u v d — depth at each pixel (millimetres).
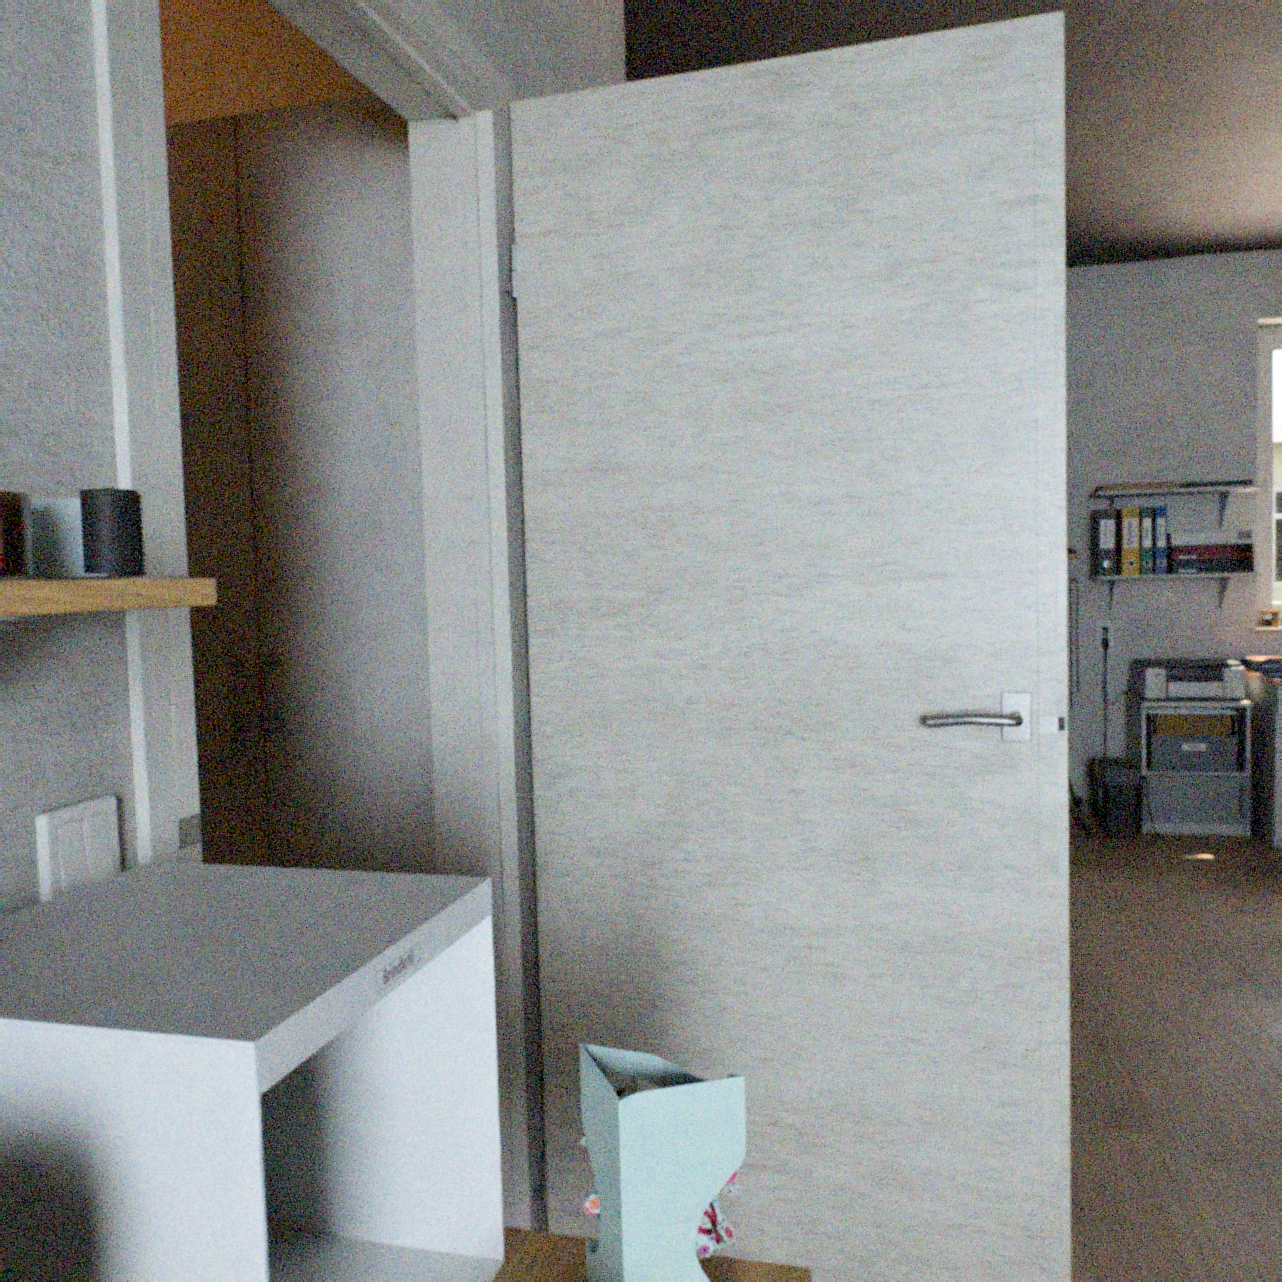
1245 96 3514
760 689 1668
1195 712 5098
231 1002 596
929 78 1544
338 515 2094
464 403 1801
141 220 973
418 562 2058
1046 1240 1597
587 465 1726
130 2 963
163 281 1000
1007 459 1545
